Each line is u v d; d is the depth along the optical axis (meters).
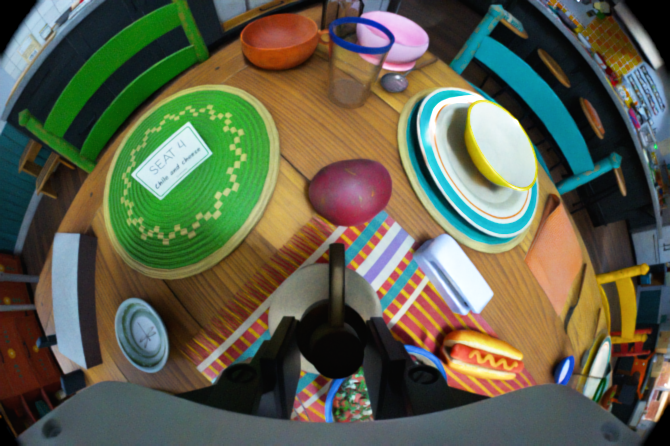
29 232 0.750
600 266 1.257
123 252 0.220
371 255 0.255
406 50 0.258
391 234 0.261
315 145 0.272
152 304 0.221
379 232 0.260
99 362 0.185
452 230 0.267
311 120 0.277
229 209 0.244
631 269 0.221
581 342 0.276
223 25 0.973
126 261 0.219
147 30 0.220
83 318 0.175
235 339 0.226
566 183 0.326
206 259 0.233
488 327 0.256
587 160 0.251
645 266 0.166
